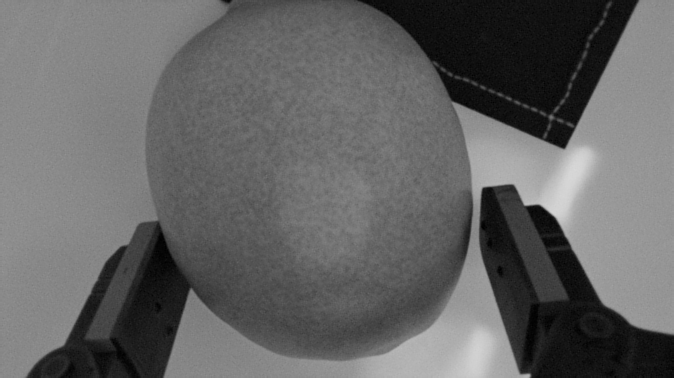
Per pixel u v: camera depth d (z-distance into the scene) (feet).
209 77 0.316
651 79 0.496
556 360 0.256
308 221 0.305
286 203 0.302
